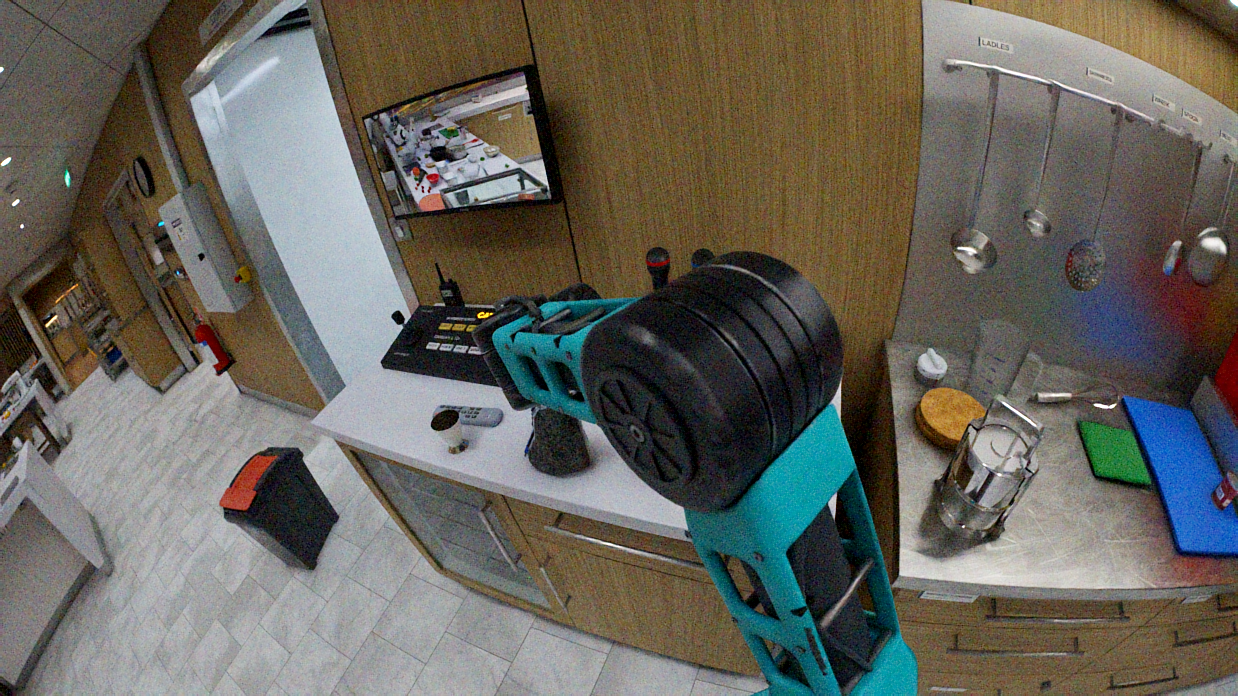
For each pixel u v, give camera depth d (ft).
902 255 2.792
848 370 3.563
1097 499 1.729
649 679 4.285
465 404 3.437
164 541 6.490
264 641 4.885
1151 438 1.790
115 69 3.679
